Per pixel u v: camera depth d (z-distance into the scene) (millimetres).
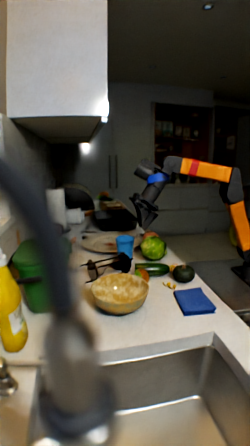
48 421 106
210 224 4103
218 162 4470
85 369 101
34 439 313
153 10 1461
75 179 3455
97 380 111
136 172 822
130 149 3497
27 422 306
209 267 1039
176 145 4094
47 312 104
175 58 2355
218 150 4168
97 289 632
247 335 494
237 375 425
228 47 1971
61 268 91
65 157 3364
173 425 492
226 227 4259
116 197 3648
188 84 3270
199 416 510
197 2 1330
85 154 3389
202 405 541
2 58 637
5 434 283
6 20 633
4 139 688
